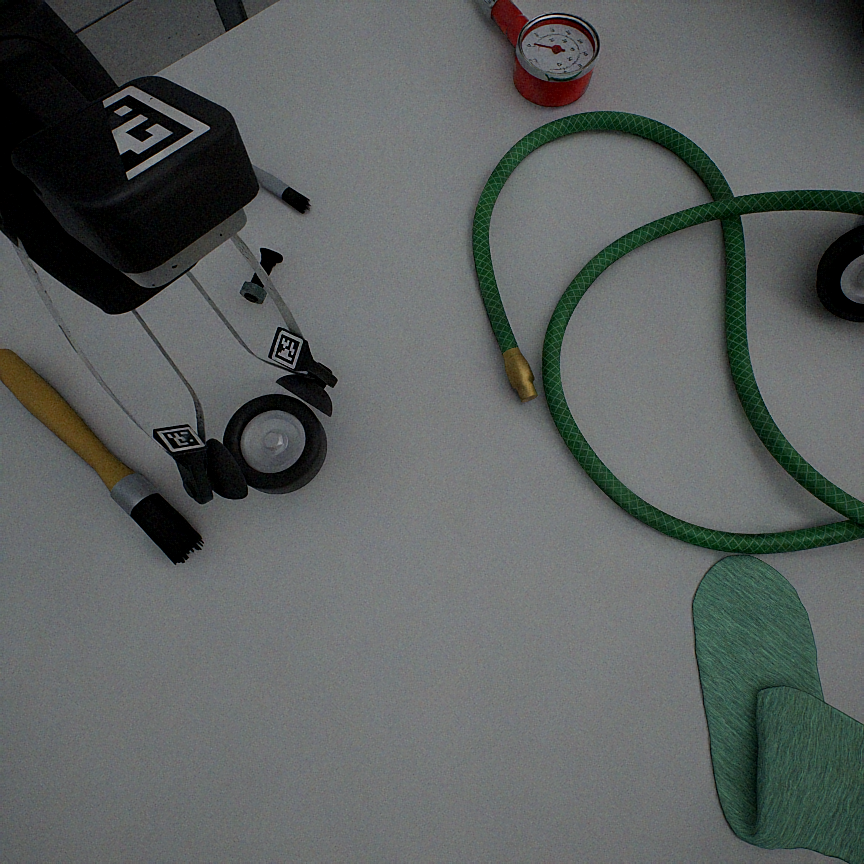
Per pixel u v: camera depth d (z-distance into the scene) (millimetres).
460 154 437
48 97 170
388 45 464
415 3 475
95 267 219
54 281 414
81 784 331
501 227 420
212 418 386
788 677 338
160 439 292
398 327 401
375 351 397
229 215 175
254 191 178
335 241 420
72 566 362
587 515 366
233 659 347
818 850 315
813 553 358
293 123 447
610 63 456
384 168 435
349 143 441
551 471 373
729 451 375
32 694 344
